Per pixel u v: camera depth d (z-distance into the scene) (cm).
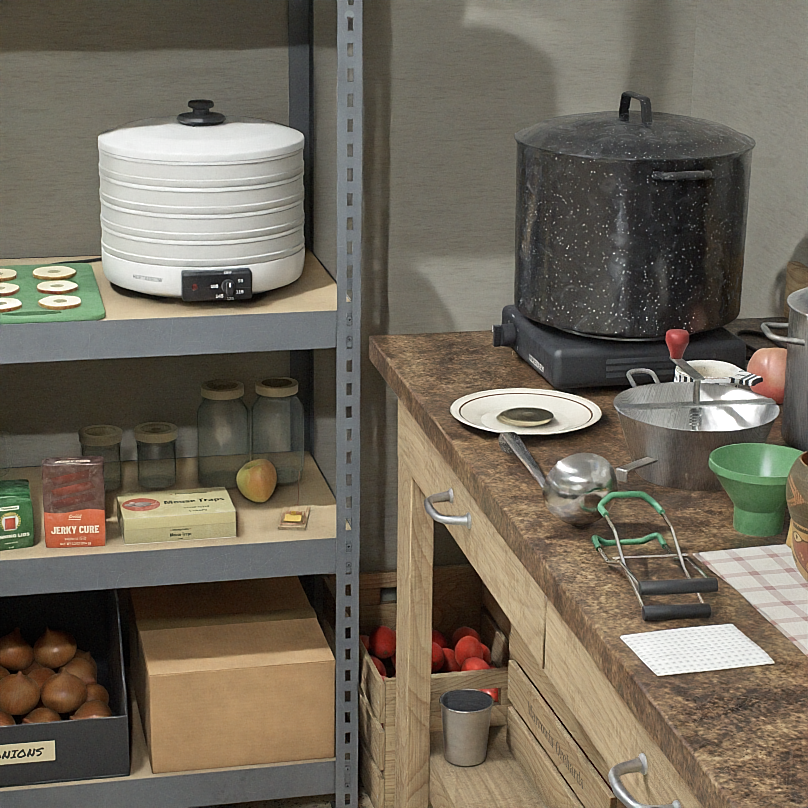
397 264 360.9
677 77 362.1
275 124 322.8
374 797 336.3
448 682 329.7
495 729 324.3
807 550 204.1
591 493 221.7
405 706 312.5
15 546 316.1
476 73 353.8
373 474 371.8
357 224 307.9
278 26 343.8
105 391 356.0
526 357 285.3
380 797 333.0
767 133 330.6
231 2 340.8
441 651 357.7
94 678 351.6
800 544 205.0
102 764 326.7
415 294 363.3
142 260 311.2
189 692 326.4
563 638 217.7
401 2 347.2
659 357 275.9
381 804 333.5
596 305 271.7
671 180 262.9
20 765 323.6
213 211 307.0
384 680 327.9
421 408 271.9
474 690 315.3
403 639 311.3
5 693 332.8
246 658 330.5
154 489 344.1
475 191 360.1
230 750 331.1
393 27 348.1
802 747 174.9
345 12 298.0
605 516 216.0
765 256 334.2
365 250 358.8
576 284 272.2
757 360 271.0
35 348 302.8
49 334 302.6
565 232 271.1
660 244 268.1
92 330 303.9
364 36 347.5
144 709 337.0
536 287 277.5
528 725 304.6
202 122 315.2
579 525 226.6
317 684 331.0
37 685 336.5
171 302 315.3
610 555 218.4
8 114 338.2
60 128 340.8
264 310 311.2
